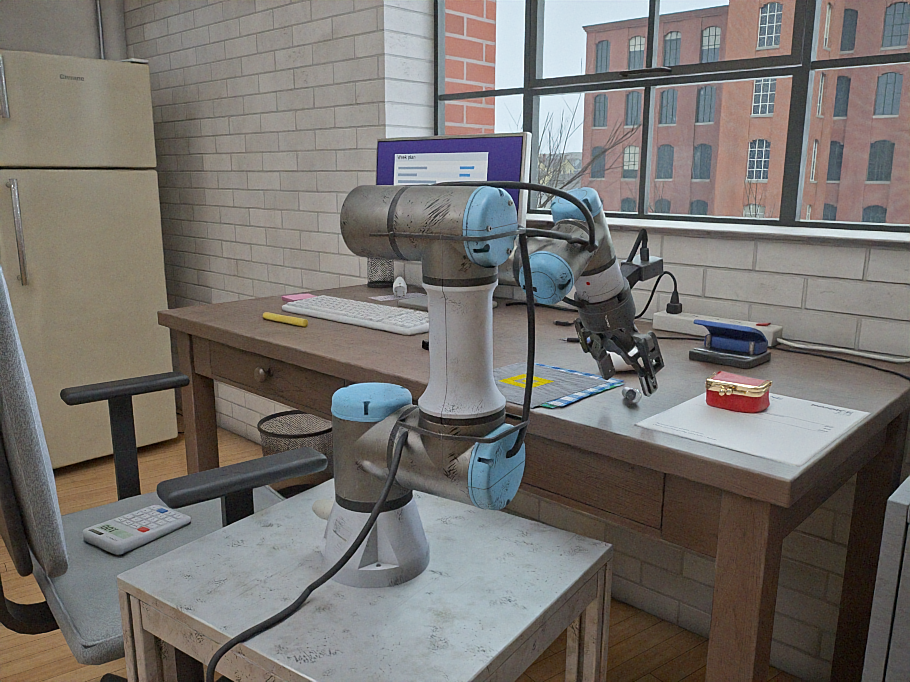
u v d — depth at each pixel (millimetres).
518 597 814
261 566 874
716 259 1620
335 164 2443
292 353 1452
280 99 2591
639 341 989
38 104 2454
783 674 1652
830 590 1562
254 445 3033
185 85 3006
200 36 2875
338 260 2510
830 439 955
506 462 766
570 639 946
